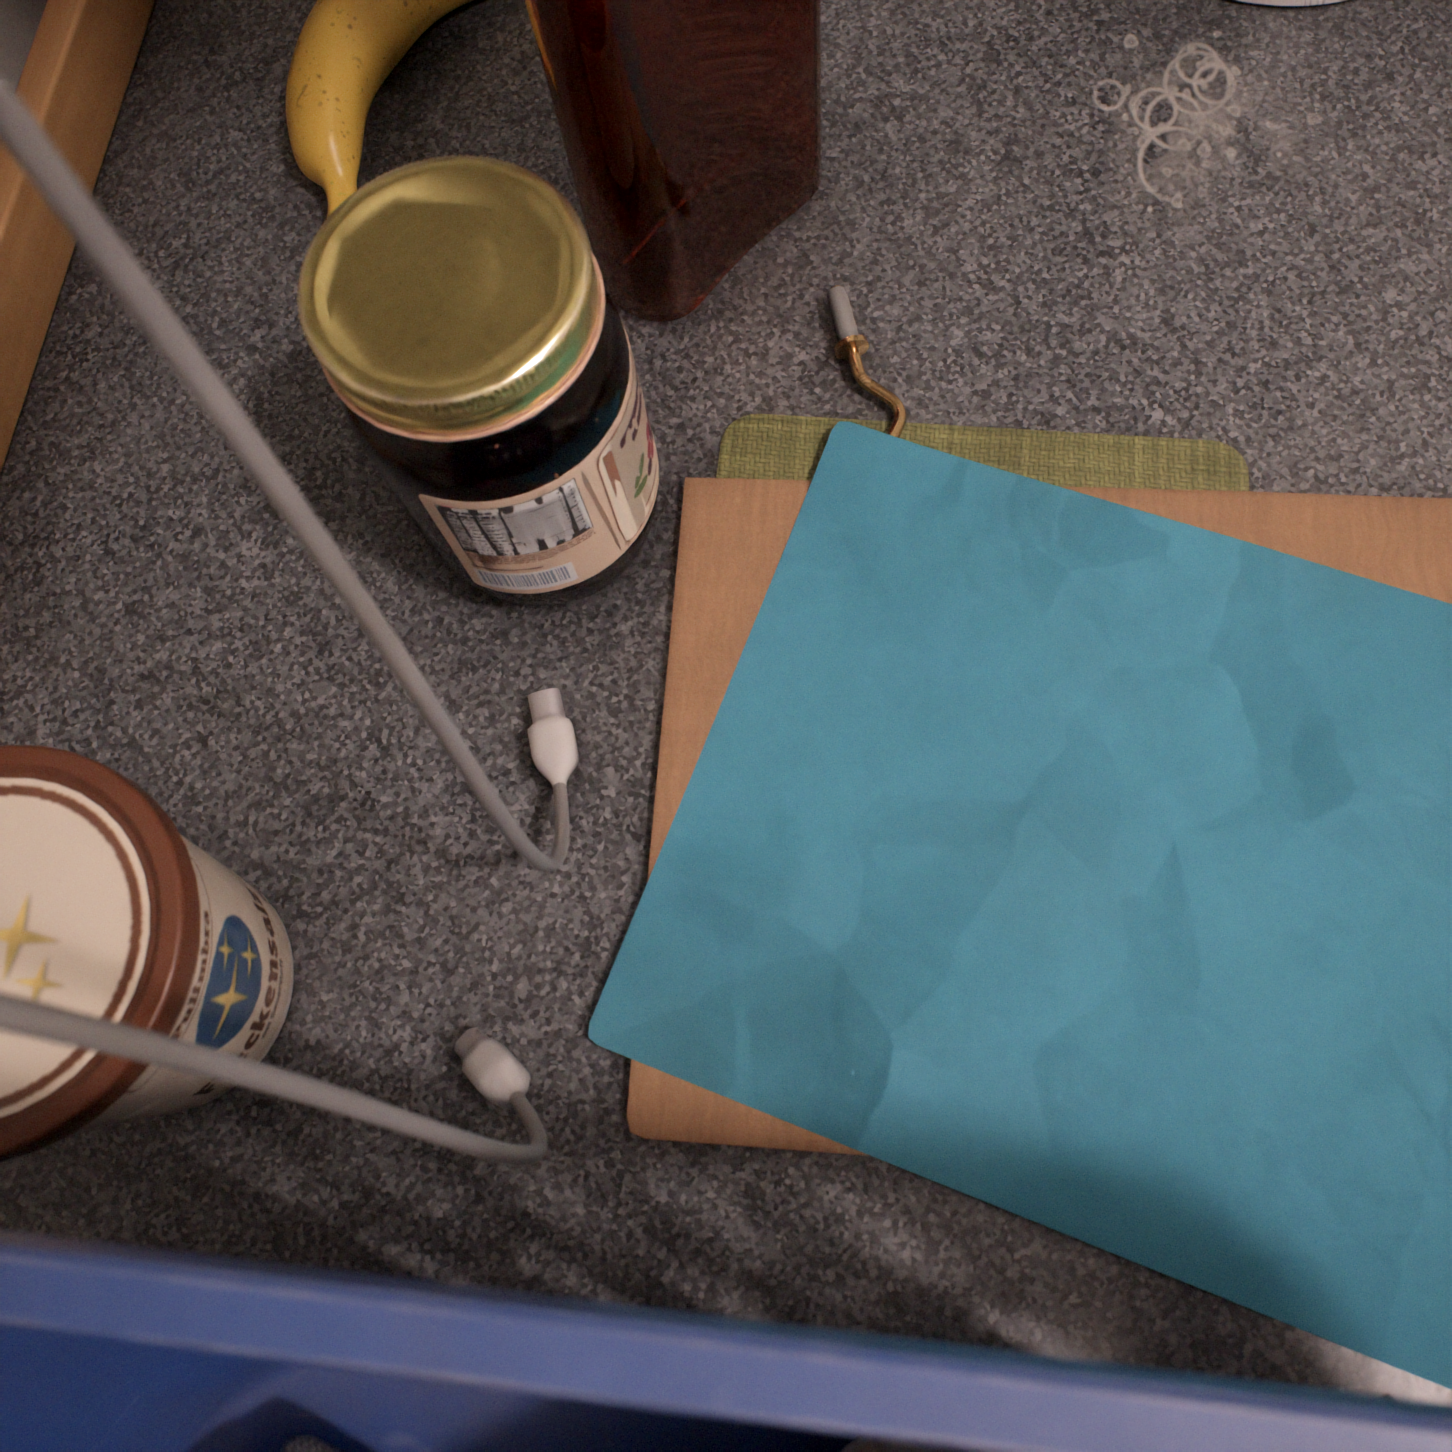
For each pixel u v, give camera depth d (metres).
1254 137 0.439
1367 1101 0.335
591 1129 0.353
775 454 0.414
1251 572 0.383
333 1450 0.305
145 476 0.432
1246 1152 0.333
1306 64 0.447
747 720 0.381
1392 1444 0.126
